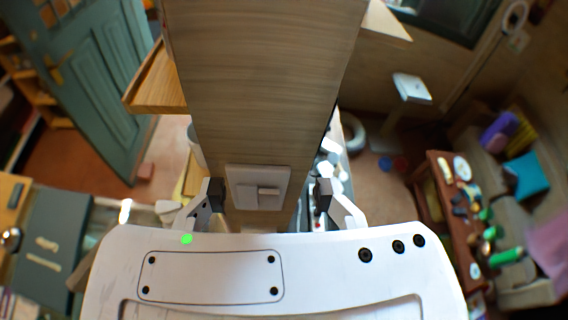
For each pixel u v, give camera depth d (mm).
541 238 965
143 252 87
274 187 255
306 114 173
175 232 99
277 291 82
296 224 904
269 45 124
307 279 87
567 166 999
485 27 1217
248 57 130
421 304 76
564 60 969
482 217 1120
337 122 1247
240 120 177
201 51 124
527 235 1052
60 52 623
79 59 765
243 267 89
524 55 1290
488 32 1219
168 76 280
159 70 286
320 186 142
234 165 223
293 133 192
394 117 1721
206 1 99
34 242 320
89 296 64
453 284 76
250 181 242
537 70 1291
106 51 961
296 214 928
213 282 83
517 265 972
